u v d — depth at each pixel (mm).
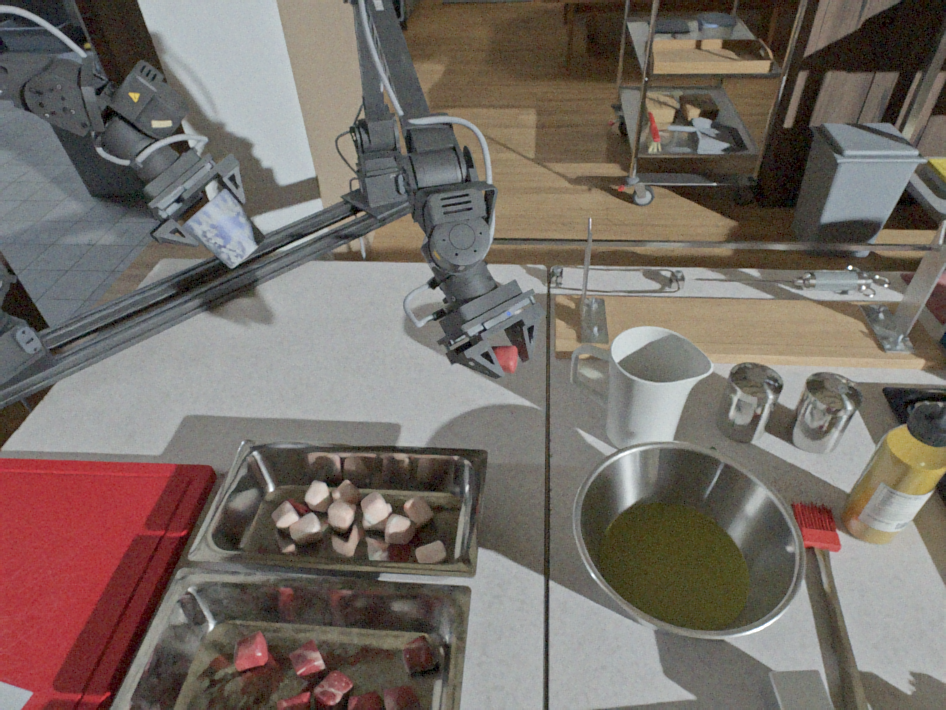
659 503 781
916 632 668
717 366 986
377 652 671
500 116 3729
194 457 884
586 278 964
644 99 2502
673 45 2682
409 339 1062
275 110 1714
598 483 731
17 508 805
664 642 669
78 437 920
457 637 616
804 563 630
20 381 962
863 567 726
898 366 963
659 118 2933
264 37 1590
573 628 684
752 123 3523
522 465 853
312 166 1824
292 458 814
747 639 669
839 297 1108
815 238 2450
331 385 984
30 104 735
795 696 581
